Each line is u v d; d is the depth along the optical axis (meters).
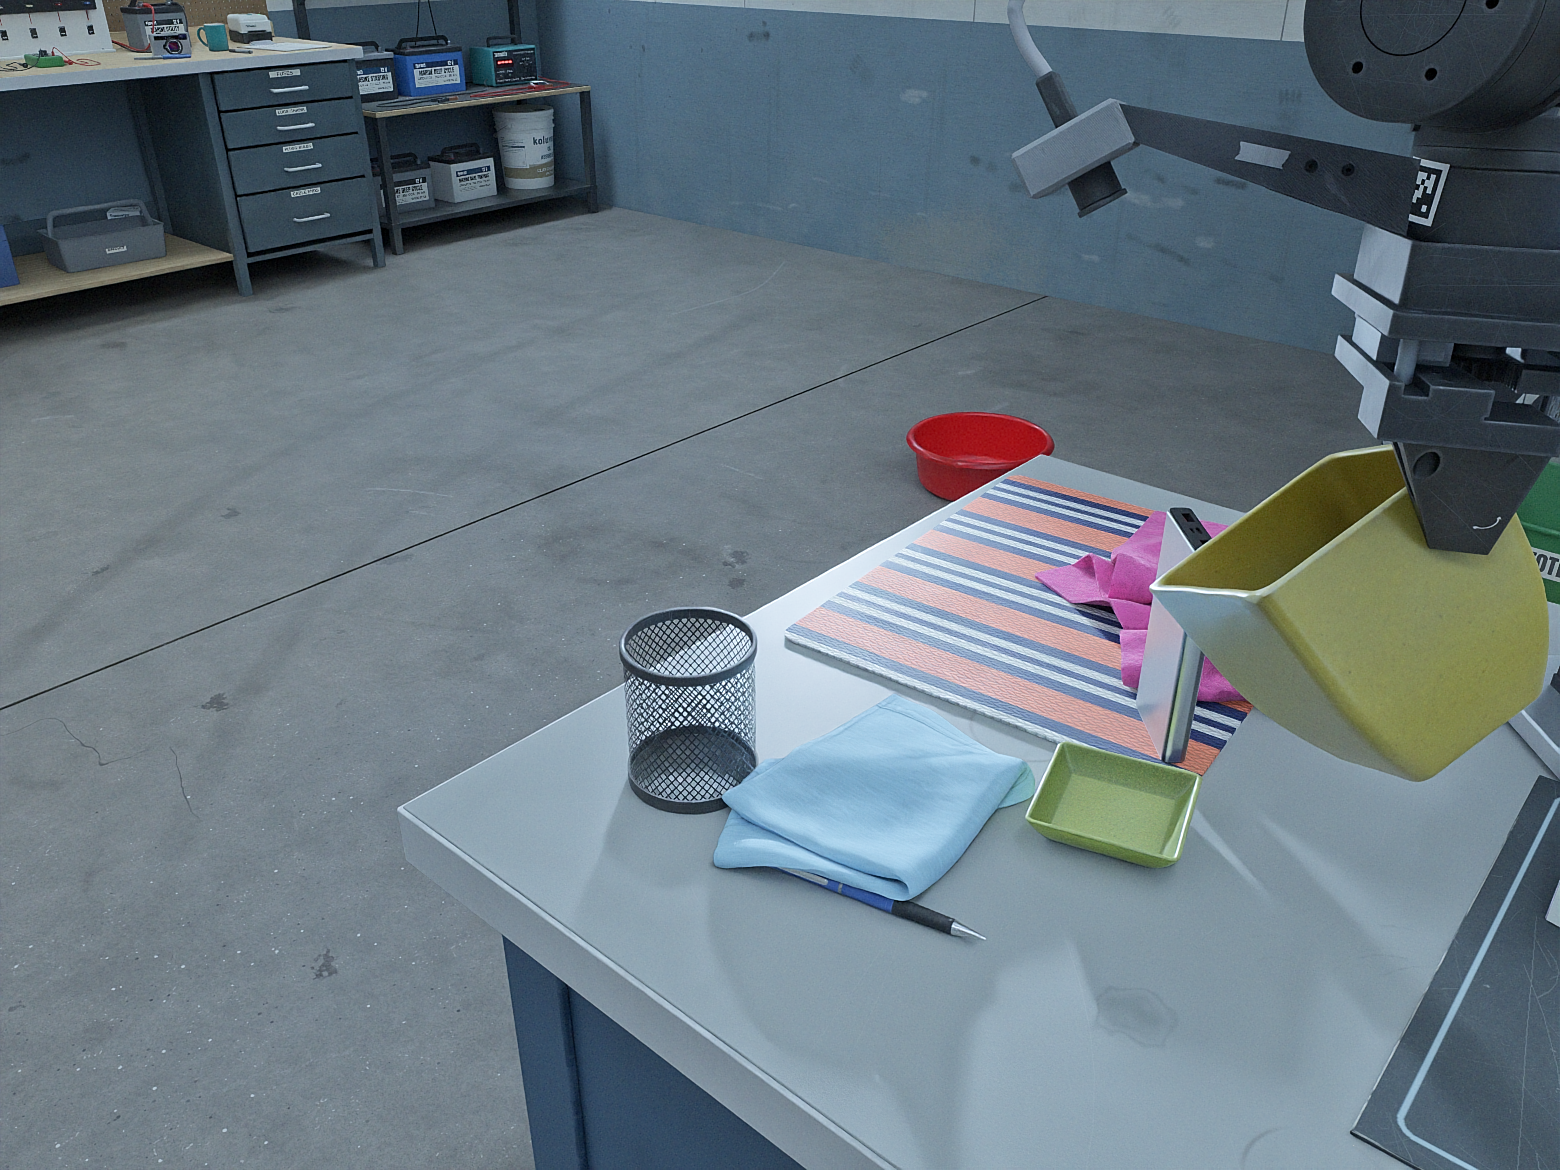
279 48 5.002
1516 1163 0.538
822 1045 0.599
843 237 5.697
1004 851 0.721
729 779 0.777
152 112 5.153
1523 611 0.386
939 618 0.951
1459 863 0.711
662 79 6.088
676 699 0.713
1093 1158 0.544
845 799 0.745
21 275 4.777
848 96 5.402
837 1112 0.566
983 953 0.651
